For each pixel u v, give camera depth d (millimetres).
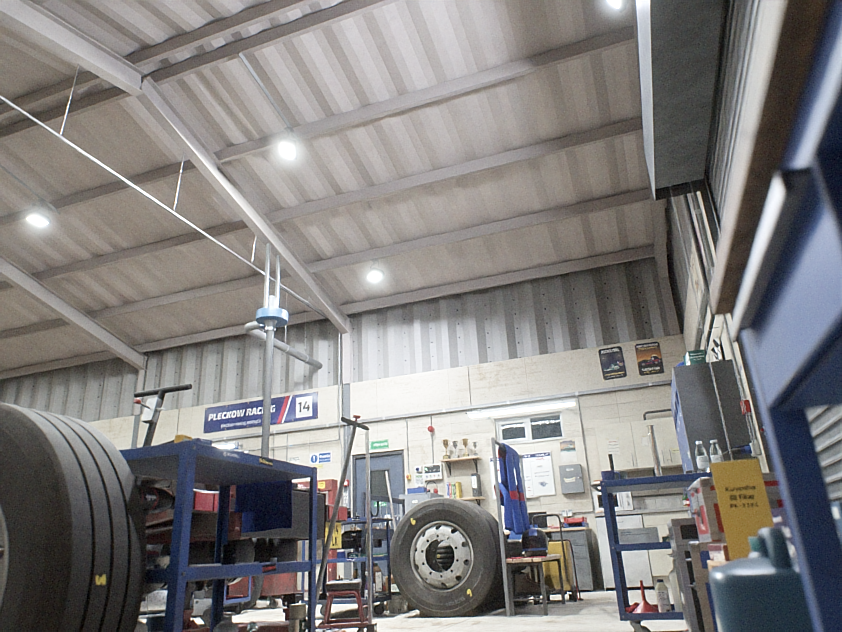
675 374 4772
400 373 9987
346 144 7648
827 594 795
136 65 6526
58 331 11646
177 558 1739
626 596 3847
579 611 5269
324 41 6521
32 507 1543
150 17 6108
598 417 8593
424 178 7906
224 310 10799
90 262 9645
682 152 4399
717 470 1747
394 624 5018
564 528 7628
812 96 491
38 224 8308
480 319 9799
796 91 516
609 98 6975
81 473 1648
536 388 9034
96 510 1607
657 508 7953
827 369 662
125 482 1761
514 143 7516
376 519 5834
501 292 9769
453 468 9079
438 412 9390
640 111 7065
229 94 7107
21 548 1515
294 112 7252
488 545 5368
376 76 6839
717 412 4581
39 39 5500
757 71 522
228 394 11022
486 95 7000
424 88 6888
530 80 6806
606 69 6673
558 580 6308
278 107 7241
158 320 11146
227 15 6183
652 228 8395
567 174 7899
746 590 1057
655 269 9023
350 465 9660
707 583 2135
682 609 3138
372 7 5985
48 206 8608
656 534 3619
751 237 765
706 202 4857
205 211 8765
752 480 1701
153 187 8399
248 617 6322
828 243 515
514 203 8412
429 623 4961
